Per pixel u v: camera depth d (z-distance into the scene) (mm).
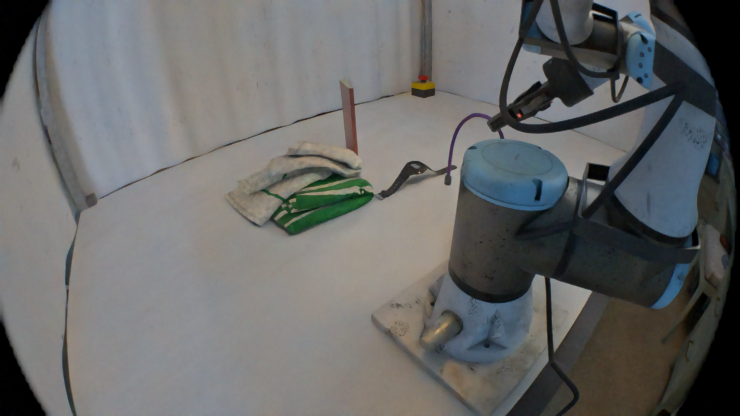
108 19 520
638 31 199
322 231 531
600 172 225
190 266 472
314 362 333
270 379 315
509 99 1023
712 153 1889
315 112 1054
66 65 495
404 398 291
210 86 797
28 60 331
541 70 883
